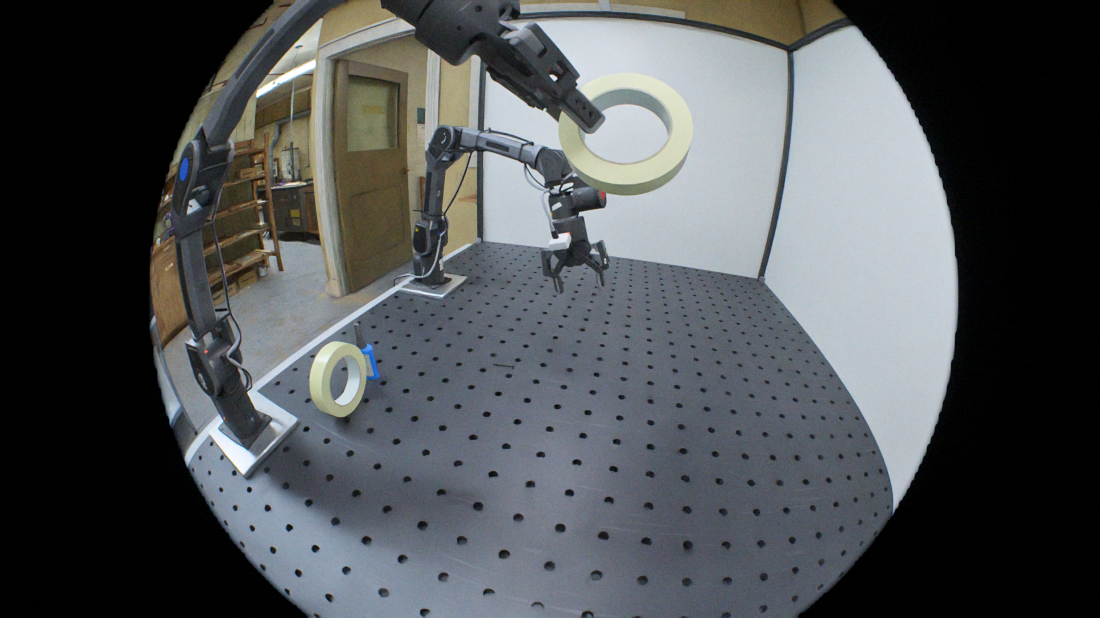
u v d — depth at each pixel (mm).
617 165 253
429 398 515
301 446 369
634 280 1045
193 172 168
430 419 467
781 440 434
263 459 320
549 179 633
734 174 1034
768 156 973
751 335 750
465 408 498
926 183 268
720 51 867
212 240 2254
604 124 1079
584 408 516
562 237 628
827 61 557
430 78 1725
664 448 439
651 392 556
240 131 2297
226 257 2552
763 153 975
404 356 607
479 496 356
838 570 174
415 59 2918
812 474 359
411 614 201
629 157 1106
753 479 373
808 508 305
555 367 613
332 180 2249
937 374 228
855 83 452
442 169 767
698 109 978
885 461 322
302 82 5184
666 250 1206
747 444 435
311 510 282
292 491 297
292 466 333
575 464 426
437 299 843
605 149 1114
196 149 161
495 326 738
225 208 2297
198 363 250
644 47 931
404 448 409
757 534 291
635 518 336
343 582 209
